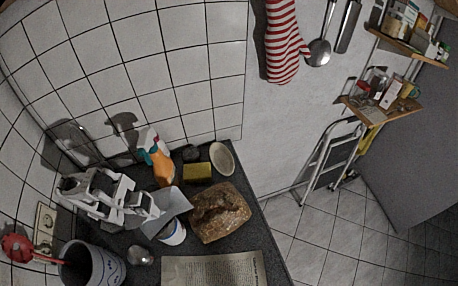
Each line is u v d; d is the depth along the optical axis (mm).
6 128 204
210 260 420
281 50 392
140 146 353
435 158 751
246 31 378
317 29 419
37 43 195
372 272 980
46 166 343
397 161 1094
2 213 158
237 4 317
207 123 582
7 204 179
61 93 311
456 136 565
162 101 459
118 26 269
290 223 1296
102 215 357
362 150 1210
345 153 1065
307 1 343
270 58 417
